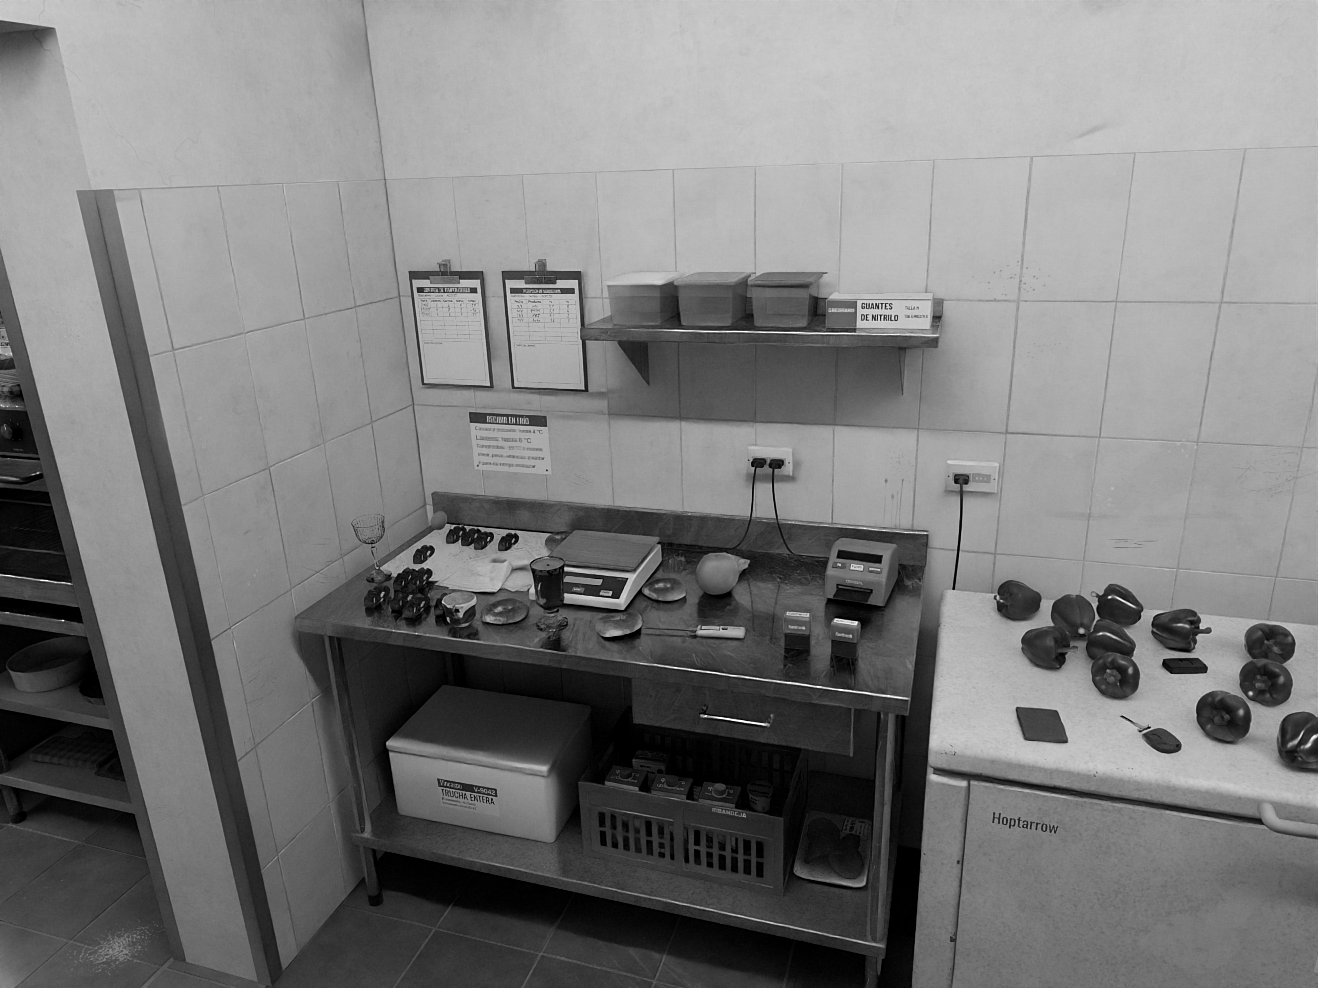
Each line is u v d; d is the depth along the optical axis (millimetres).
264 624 2131
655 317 2246
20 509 2727
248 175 1993
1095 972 1675
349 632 2124
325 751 2378
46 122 1625
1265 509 2053
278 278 2097
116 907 2505
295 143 2124
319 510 2289
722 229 2219
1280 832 1430
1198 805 1510
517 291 2417
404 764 2400
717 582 2149
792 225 2167
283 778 2232
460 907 2462
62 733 2991
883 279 2143
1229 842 1519
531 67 2237
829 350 2234
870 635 1982
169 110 1787
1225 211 1895
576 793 2466
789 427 2327
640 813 2198
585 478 2554
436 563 2424
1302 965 1549
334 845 2441
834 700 1795
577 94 2225
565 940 2345
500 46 2244
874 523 2341
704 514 2454
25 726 3023
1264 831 1495
